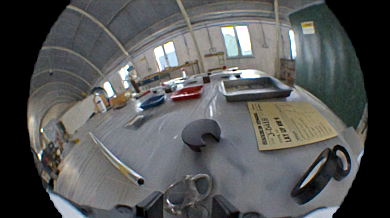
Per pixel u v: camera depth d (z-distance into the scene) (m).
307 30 0.401
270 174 0.082
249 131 0.155
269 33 1.699
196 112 0.258
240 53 2.395
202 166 0.123
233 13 1.461
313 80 0.761
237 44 2.267
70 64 1.526
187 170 0.122
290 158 0.084
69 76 2.146
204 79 0.498
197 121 0.180
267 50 2.044
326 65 0.366
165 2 1.223
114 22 1.289
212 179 0.103
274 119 0.156
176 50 2.691
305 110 0.139
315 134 0.083
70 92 3.532
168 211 0.065
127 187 0.100
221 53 2.469
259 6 1.017
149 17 1.559
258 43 2.018
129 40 2.096
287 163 0.081
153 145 0.182
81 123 1.184
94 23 0.854
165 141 0.186
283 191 0.055
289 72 1.988
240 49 2.333
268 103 0.205
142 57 2.979
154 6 1.272
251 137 0.143
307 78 0.912
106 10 0.722
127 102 0.703
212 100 0.300
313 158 0.060
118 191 0.090
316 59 0.532
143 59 3.020
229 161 0.119
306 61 0.798
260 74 0.477
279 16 1.029
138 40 2.159
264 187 0.072
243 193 0.076
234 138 0.152
